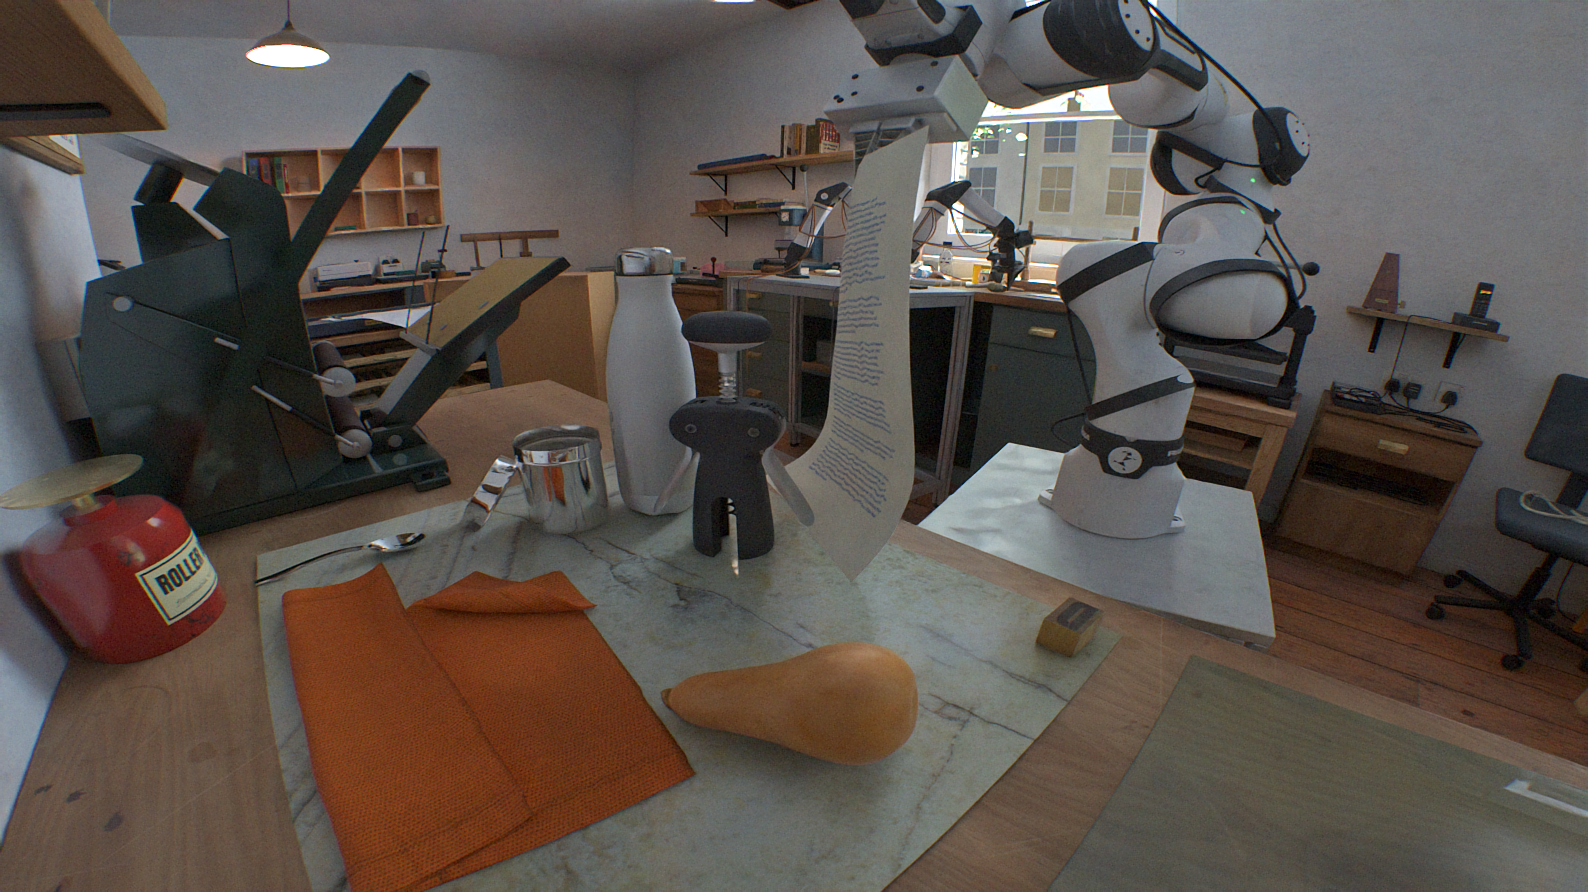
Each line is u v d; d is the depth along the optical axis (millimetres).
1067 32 374
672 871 187
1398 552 1461
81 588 215
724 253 3769
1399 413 1470
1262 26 1447
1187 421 1932
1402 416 1434
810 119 2937
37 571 201
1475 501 1467
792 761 250
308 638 286
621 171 4154
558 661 305
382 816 185
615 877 182
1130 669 311
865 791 233
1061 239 1992
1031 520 688
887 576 412
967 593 392
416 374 585
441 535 437
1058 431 1921
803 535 468
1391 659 1193
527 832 195
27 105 143
